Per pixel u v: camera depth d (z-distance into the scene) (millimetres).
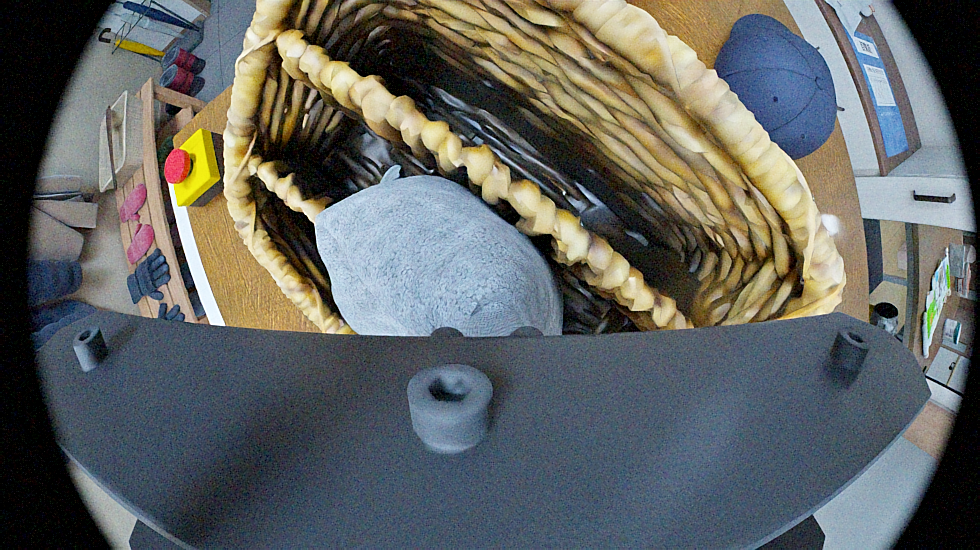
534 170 347
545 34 144
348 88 153
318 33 175
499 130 336
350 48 225
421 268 122
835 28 347
